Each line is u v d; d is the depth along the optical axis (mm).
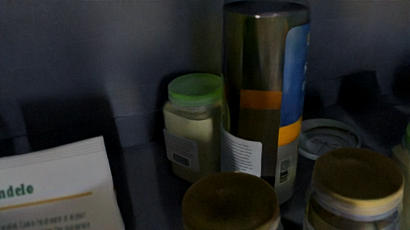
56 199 217
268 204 252
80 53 468
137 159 513
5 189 212
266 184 270
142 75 505
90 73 483
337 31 563
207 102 407
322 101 612
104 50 475
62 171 218
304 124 530
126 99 513
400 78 641
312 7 533
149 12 471
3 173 209
